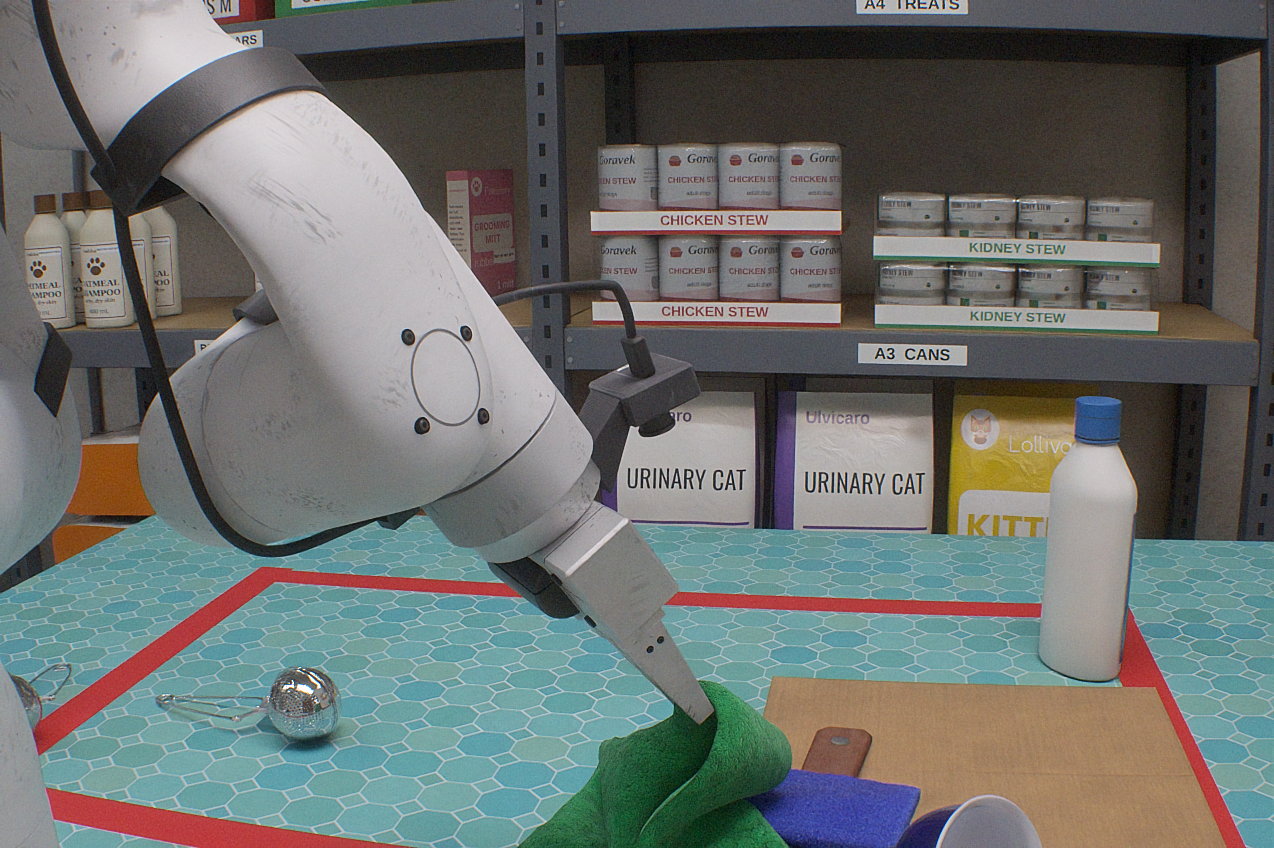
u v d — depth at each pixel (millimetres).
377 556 1206
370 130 2026
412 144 2016
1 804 348
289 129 360
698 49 1859
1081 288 1448
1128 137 1777
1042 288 1438
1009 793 704
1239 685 840
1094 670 860
